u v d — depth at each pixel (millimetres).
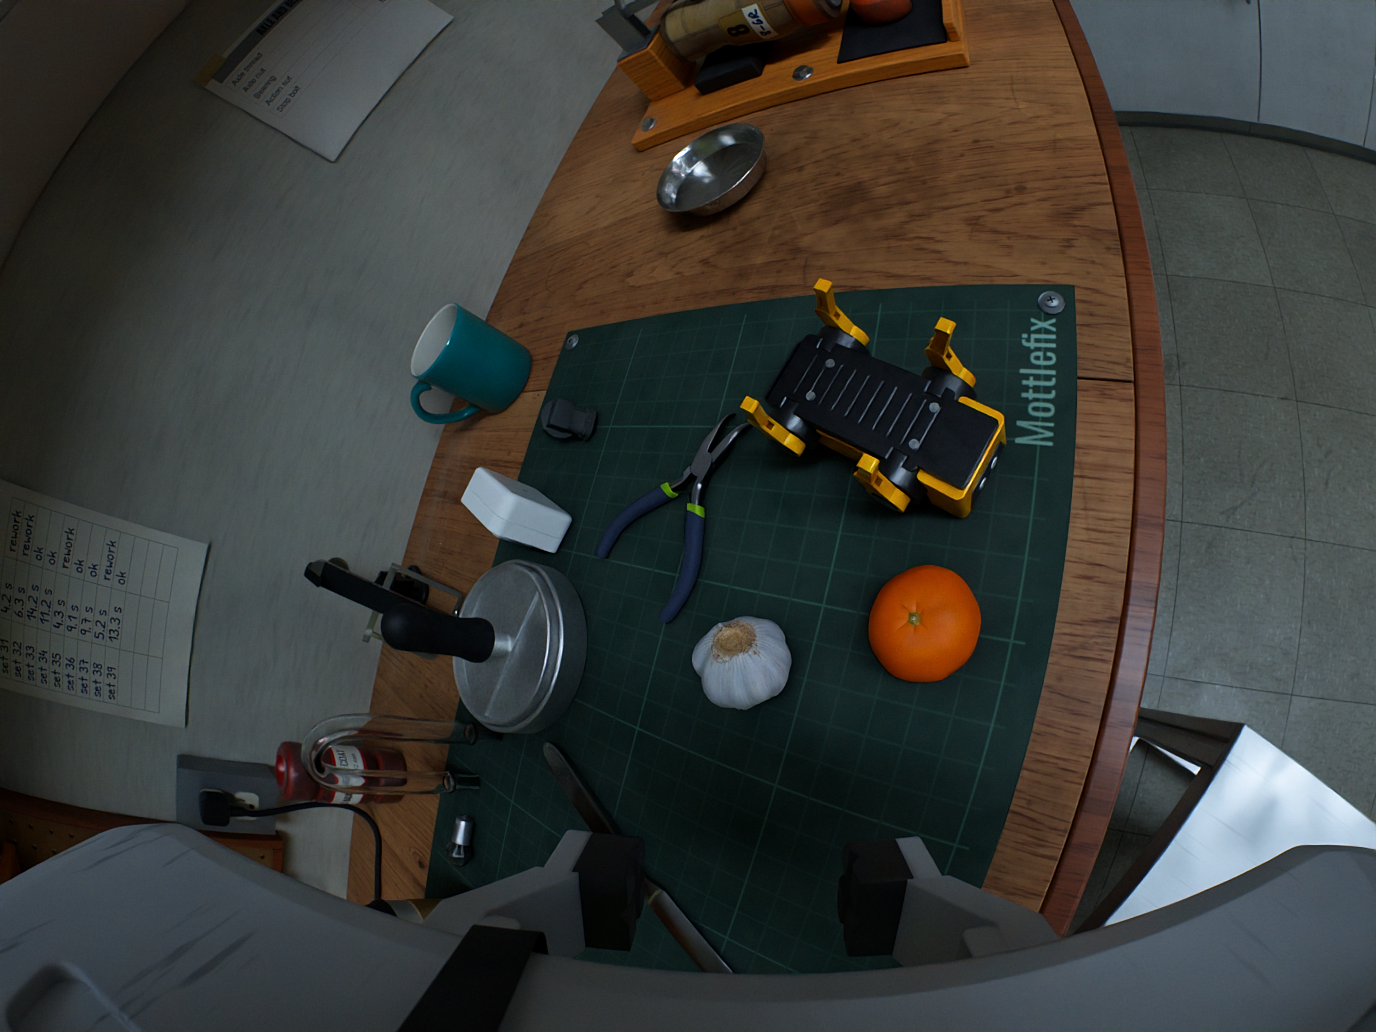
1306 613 627
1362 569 549
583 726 365
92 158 217
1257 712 652
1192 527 822
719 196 396
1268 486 727
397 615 319
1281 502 703
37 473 250
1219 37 534
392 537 574
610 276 497
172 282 335
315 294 460
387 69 440
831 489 309
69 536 283
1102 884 738
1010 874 201
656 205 492
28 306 211
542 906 75
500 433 527
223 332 390
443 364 455
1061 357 248
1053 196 268
